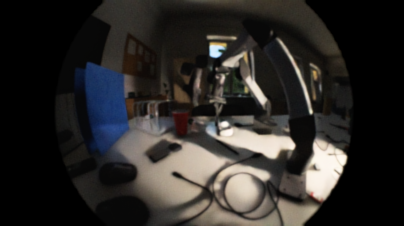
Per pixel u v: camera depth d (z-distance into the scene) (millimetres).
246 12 1564
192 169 203
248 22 173
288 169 138
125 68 1102
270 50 161
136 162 198
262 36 156
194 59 2037
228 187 146
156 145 302
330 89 1877
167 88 2615
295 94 135
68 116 239
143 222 52
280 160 191
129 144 280
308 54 2073
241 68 441
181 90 2202
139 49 1339
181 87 2187
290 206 59
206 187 150
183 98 2243
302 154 113
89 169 92
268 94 2596
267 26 131
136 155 228
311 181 79
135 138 334
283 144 265
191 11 1724
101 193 63
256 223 58
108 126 239
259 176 159
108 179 96
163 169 193
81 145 159
